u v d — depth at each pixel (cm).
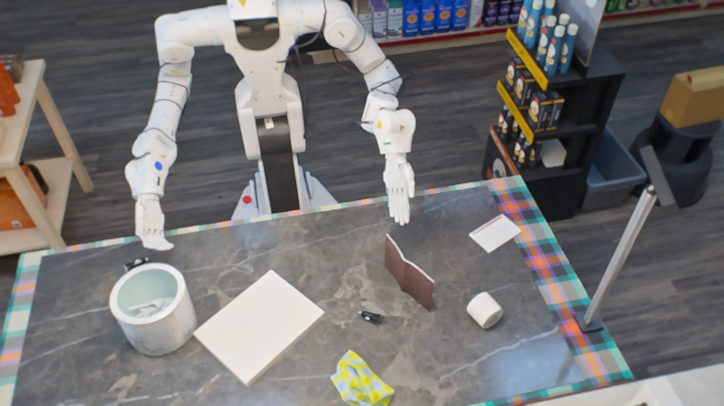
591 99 244.1
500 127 287.7
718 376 138.6
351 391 147.9
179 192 311.8
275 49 169.1
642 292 265.0
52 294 169.9
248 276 173.4
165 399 147.8
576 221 294.4
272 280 169.6
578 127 252.7
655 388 122.8
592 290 266.1
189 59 169.0
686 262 276.2
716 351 244.6
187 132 345.4
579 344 157.2
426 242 181.4
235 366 151.2
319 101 364.2
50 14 441.2
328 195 256.2
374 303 166.4
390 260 170.1
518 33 251.2
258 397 147.8
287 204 213.2
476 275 172.6
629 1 405.7
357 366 149.6
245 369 150.6
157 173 164.7
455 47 403.6
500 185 198.2
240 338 156.8
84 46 410.4
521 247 180.0
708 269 273.2
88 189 311.0
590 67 236.2
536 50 245.0
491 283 170.6
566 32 238.1
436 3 381.3
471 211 189.9
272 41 167.7
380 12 373.0
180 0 453.3
